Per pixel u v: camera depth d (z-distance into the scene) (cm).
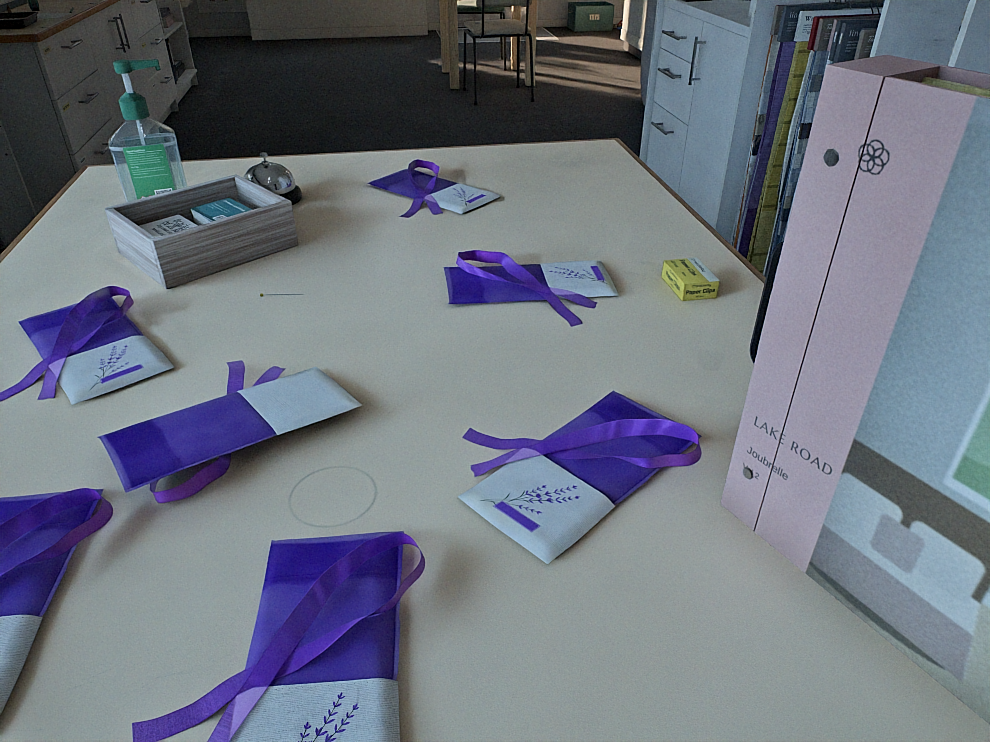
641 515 53.1
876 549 43.0
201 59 633.2
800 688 41.7
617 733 39.5
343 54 651.3
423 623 45.4
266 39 710.8
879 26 171.0
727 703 41.0
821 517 45.9
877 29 171.7
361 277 85.2
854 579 45.1
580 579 48.3
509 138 437.2
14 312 78.3
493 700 41.1
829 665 43.0
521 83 556.9
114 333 73.3
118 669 42.8
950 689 41.4
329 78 571.5
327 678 41.5
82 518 52.4
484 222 99.0
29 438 60.5
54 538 50.4
